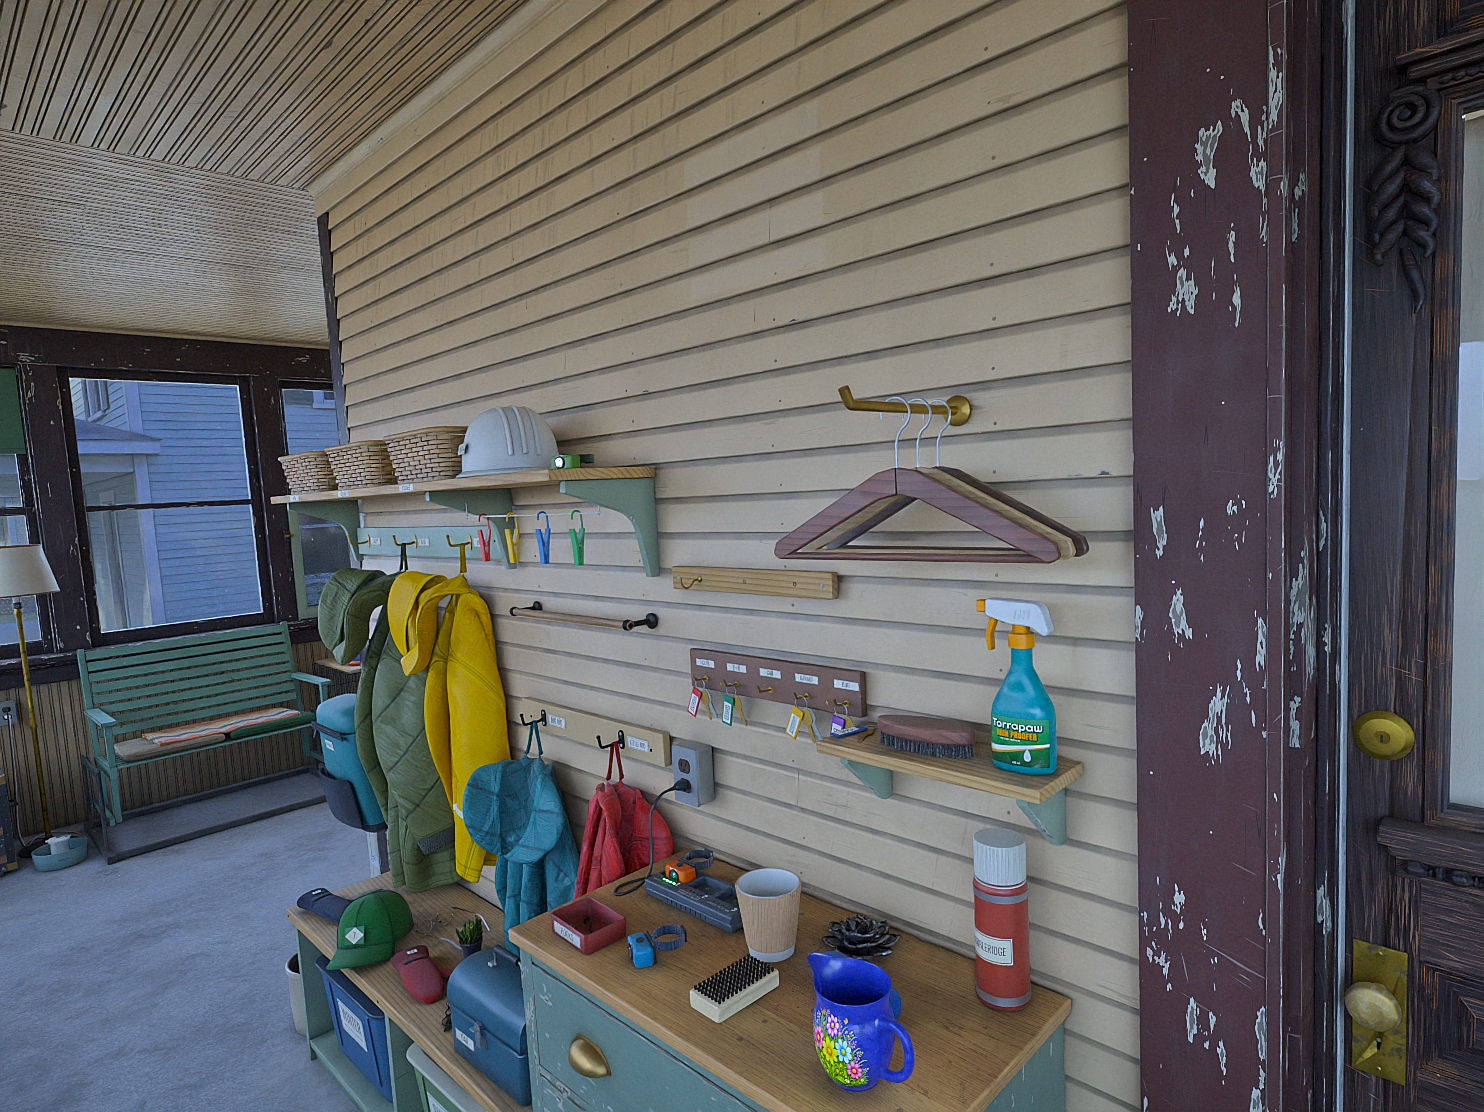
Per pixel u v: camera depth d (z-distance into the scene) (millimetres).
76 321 4336
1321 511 959
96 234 3049
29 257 3266
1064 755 1146
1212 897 998
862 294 1295
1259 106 885
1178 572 988
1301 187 889
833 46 1290
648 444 1696
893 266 1256
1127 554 1060
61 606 4420
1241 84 894
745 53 1412
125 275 3577
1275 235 882
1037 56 1075
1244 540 936
